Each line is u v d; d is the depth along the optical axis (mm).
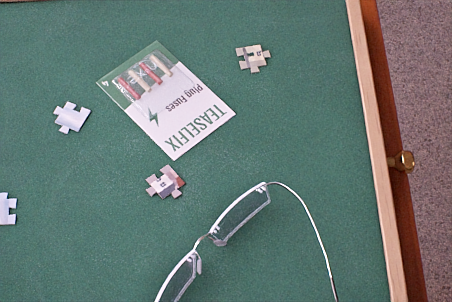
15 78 716
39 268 634
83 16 749
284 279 633
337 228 653
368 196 667
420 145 1586
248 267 637
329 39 740
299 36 741
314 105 707
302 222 655
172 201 663
